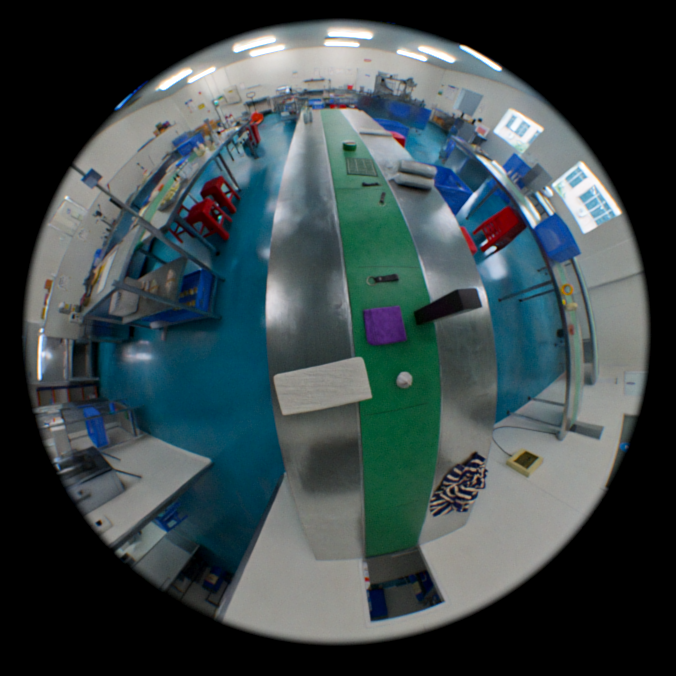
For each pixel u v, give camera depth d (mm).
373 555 302
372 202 531
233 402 1143
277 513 614
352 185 548
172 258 1358
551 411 714
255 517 932
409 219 523
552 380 1141
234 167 1645
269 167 1587
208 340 1214
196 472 806
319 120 764
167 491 449
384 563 294
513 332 1247
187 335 1218
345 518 358
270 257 491
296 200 533
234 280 1294
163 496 385
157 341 1203
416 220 524
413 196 549
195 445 1054
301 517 357
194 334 1220
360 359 445
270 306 466
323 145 632
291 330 457
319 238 501
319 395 432
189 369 1171
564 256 452
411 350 449
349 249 493
